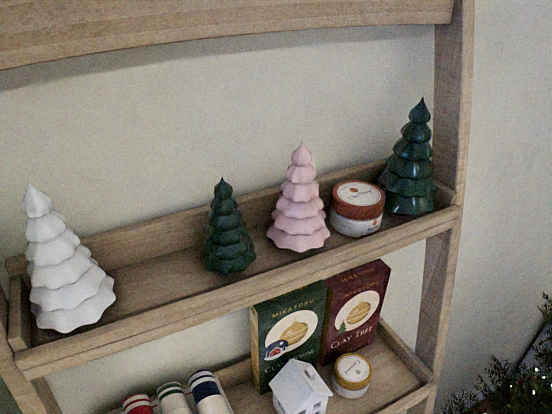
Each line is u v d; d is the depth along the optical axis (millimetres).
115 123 377
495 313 1199
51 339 344
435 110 500
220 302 381
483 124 650
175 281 411
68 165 376
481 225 832
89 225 419
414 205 480
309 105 470
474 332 1191
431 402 672
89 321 340
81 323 338
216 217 387
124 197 422
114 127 379
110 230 410
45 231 303
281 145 482
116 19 287
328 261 424
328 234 449
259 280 394
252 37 395
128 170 409
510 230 924
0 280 400
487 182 753
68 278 322
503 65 597
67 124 356
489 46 560
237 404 622
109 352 349
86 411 568
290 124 472
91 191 401
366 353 703
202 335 595
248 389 645
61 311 332
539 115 726
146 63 362
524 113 696
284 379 571
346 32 440
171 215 432
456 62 449
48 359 321
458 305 1002
